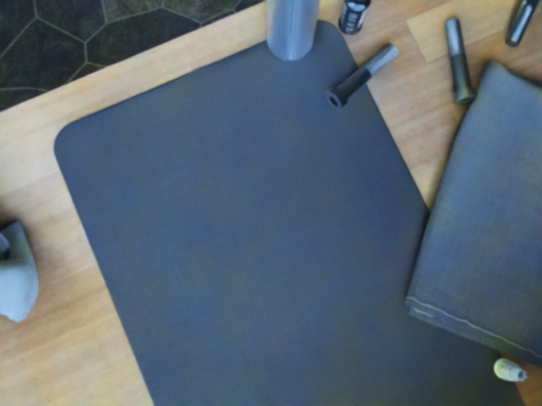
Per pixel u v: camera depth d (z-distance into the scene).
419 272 0.415
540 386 0.419
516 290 0.421
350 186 0.440
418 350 0.421
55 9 1.398
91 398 0.414
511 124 0.439
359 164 0.443
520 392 0.418
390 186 0.440
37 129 0.446
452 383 0.417
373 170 0.442
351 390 0.416
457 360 0.420
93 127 0.445
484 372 0.419
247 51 0.457
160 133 0.445
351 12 0.422
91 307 0.425
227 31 0.460
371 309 0.425
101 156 0.442
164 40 1.388
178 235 0.433
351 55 0.457
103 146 0.443
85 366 0.418
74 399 0.414
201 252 0.431
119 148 0.443
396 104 0.452
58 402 0.414
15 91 1.364
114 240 0.431
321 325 0.423
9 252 0.408
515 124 0.440
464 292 0.419
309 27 0.406
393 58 0.452
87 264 0.430
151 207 0.436
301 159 0.443
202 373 0.417
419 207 0.438
